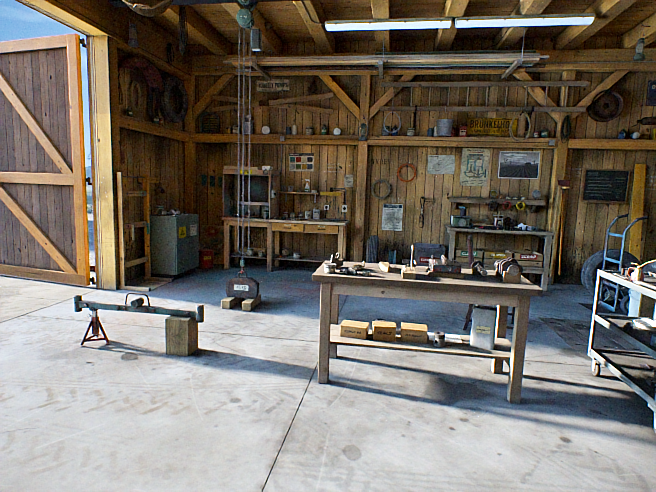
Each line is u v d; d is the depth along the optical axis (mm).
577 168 6501
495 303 2796
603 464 2238
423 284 2816
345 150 7025
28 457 2144
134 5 3194
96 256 5425
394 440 2391
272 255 6912
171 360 3363
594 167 6462
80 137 5245
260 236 7457
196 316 3466
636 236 6357
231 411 2639
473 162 6725
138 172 6088
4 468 2057
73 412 2570
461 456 2266
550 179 6583
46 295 5091
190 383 2989
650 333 2922
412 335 3099
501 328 3262
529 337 4174
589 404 2875
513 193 6694
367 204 7080
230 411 2639
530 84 6289
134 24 5301
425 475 2106
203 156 7425
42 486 1946
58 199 5533
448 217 6897
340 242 6649
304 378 3125
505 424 2593
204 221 7575
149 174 6365
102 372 3115
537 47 6379
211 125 7284
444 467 2172
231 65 6943
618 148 6255
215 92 7126
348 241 7210
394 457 2239
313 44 6891
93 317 3625
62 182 5418
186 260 6349
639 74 6212
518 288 2723
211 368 3242
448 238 6846
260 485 1998
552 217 6516
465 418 2647
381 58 5740
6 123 5682
